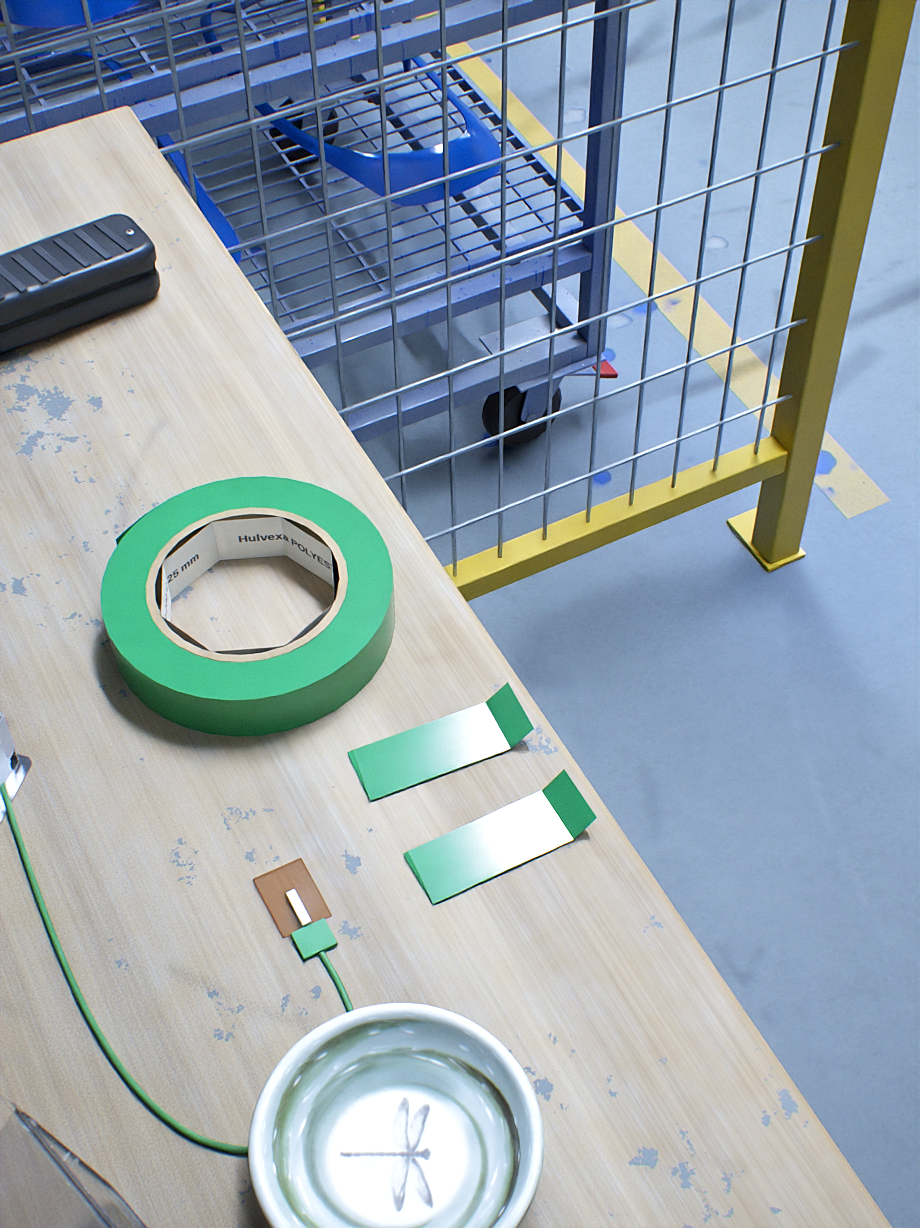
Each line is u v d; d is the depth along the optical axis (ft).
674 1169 1.896
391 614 2.332
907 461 6.636
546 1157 1.906
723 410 5.584
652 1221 1.860
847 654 6.054
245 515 2.424
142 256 2.736
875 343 7.056
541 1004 2.022
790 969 5.294
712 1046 1.986
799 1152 1.906
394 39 5.006
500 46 4.104
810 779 5.729
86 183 3.013
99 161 3.052
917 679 5.981
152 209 2.965
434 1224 1.831
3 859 2.156
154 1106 1.941
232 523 2.404
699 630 6.131
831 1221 1.857
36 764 2.245
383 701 2.301
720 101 4.592
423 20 5.066
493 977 2.044
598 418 6.807
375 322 5.806
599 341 5.052
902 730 5.847
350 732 2.270
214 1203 1.880
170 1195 1.886
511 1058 1.898
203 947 2.075
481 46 8.433
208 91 4.858
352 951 2.069
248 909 2.107
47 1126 1.937
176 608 2.407
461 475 6.624
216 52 6.362
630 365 6.995
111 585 2.328
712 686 5.975
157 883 2.131
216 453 2.595
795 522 6.167
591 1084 1.959
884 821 5.622
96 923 2.098
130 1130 1.933
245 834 2.174
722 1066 1.970
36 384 2.695
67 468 2.580
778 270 7.351
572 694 5.963
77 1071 1.978
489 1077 1.913
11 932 2.092
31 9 4.950
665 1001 2.022
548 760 2.238
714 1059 1.976
